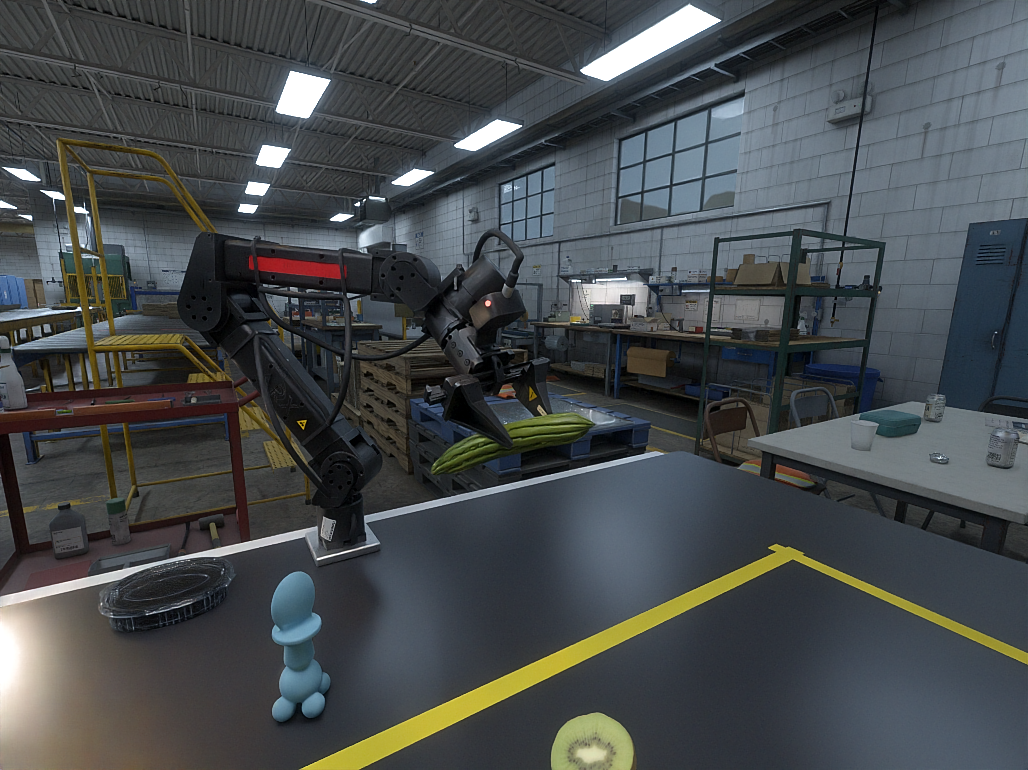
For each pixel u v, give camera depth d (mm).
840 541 706
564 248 7999
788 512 801
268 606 538
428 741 378
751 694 428
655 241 6380
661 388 5895
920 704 421
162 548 2104
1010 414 2564
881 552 677
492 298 489
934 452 1727
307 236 17758
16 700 409
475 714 403
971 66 3672
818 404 2764
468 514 773
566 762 335
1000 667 465
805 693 431
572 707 412
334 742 376
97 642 478
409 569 615
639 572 617
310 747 371
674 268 5926
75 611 524
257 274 579
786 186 4901
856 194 4387
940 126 3854
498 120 7149
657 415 5329
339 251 568
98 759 359
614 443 2842
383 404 3827
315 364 7186
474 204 10477
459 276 568
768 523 760
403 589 573
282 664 454
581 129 7160
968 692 435
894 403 4280
